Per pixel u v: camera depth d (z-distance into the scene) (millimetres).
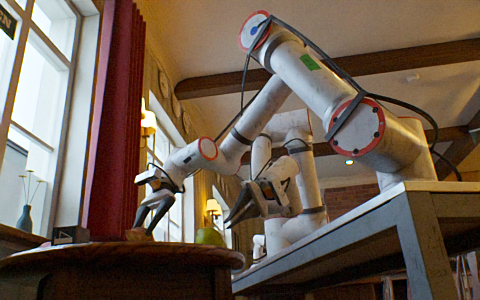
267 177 1196
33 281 1013
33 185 1725
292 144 1556
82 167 1883
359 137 733
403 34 3352
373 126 720
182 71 3613
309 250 868
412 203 553
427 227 542
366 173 6511
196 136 4468
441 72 3923
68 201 1820
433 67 3833
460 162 5781
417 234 534
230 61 3526
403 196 563
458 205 572
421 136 845
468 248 879
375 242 926
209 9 2937
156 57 3240
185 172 1233
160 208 1089
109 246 779
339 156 5752
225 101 4141
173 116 3599
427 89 4202
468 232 892
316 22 3144
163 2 2845
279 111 4414
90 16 2284
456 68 3877
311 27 3193
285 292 1703
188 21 3036
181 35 3174
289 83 938
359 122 742
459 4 3071
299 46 963
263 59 1001
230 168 1262
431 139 5050
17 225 1414
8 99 1582
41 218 1752
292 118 1561
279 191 1138
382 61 3488
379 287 6283
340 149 755
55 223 1784
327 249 786
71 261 790
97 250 775
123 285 857
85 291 816
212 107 4234
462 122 4999
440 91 4259
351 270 1353
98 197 1728
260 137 1553
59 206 1816
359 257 1137
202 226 4219
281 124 1567
